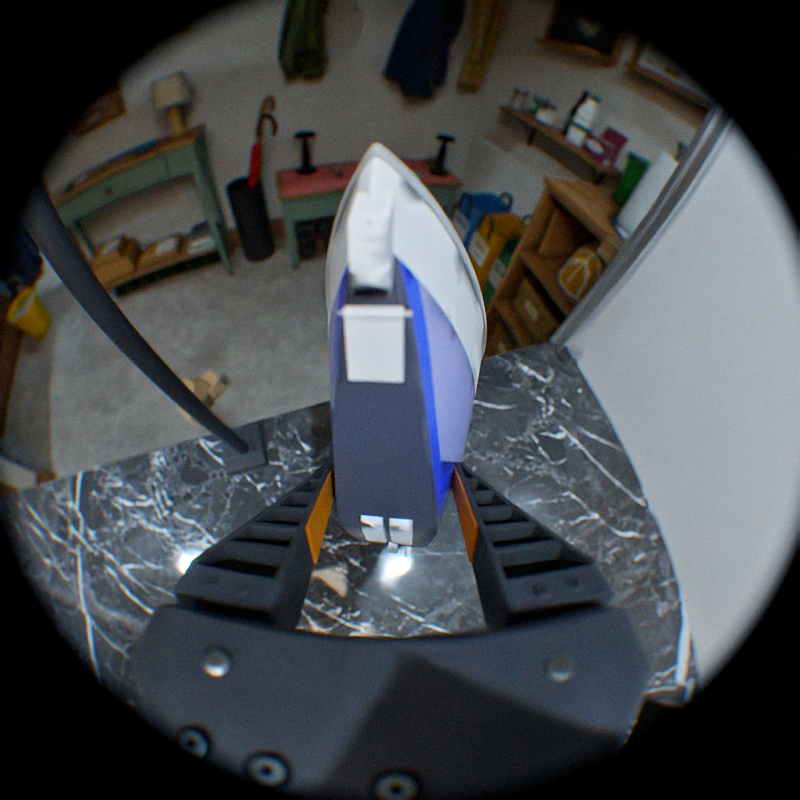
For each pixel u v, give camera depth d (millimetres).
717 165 174
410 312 84
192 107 799
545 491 409
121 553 277
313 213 1288
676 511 359
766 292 178
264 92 898
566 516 394
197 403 243
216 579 68
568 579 68
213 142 1007
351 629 296
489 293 1421
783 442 180
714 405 284
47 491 275
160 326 1267
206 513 334
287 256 1585
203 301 1370
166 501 329
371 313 84
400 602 320
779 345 176
